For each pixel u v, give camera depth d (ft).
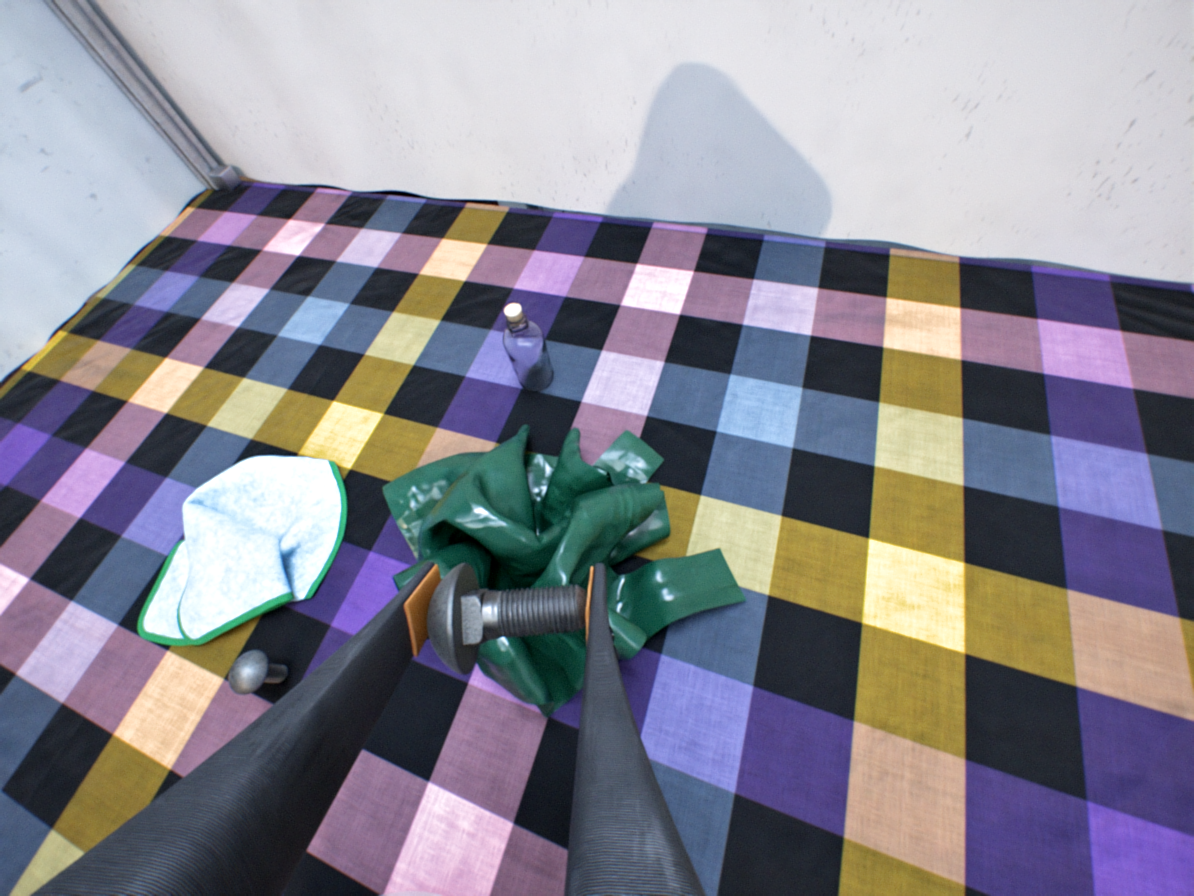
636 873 0.192
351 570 1.364
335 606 1.319
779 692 1.083
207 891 0.207
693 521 1.302
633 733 0.263
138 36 1.967
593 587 0.417
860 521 1.243
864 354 1.488
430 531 1.097
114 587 1.439
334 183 2.348
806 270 1.688
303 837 0.271
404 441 1.558
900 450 1.322
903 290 1.589
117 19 1.930
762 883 0.930
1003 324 1.474
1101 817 0.908
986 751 0.982
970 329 1.481
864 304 1.582
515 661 0.982
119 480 1.639
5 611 1.448
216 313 2.009
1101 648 1.039
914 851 0.922
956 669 1.058
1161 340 1.377
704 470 1.370
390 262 2.016
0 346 1.950
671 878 0.190
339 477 1.499
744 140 1.564
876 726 1.028
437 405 1.612
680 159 1.680
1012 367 1.399
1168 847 0.874
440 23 1.556
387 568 1.353
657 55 1.427
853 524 1.242
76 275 2.131
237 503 1.509
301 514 1.453
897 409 1.383
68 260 2.083
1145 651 1.025
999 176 1.389
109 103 2.101
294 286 2.025
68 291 2.120
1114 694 0.997
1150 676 1.003
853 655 1.099
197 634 1.292
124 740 1.218
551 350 1.663
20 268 1.950
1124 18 1.041
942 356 1.448
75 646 1.362
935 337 1.484
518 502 1.184
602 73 1.515
